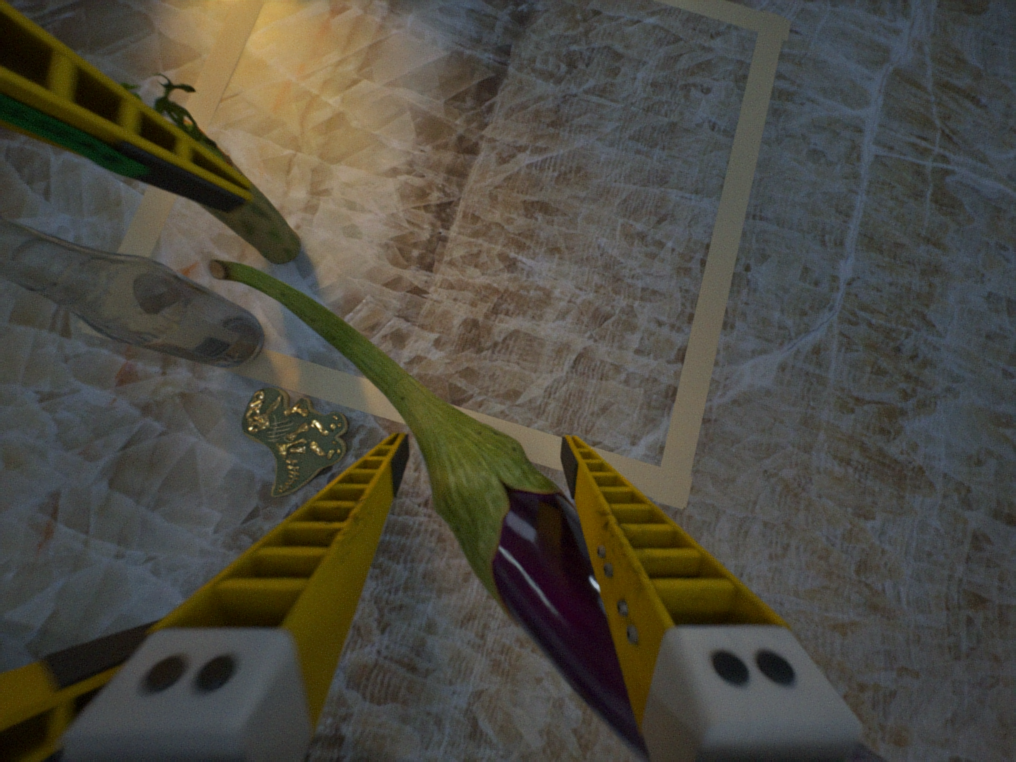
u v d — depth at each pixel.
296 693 0.056
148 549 0.335
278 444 0.344
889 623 0.363
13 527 0.332
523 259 0.395
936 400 0.399
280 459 0.344
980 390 0.404
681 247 0.408
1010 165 0.448
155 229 0.377
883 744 0.347
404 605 0.341
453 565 0.348
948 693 0.357
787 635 0.055
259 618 0.063
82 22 0.406
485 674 0.336
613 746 0.334
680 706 0.051
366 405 0.364
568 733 0.333
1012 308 0.420
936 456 0.390
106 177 0.382
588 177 0.414
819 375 0.396
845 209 0.426
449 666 0.336
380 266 0.385
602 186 0.413
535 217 0.403
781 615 0.358
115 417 0.350
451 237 0.394
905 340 0.407
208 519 0.342
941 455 0.390
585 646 0.100
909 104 0.452
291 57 0.414
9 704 0.055
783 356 0.396
